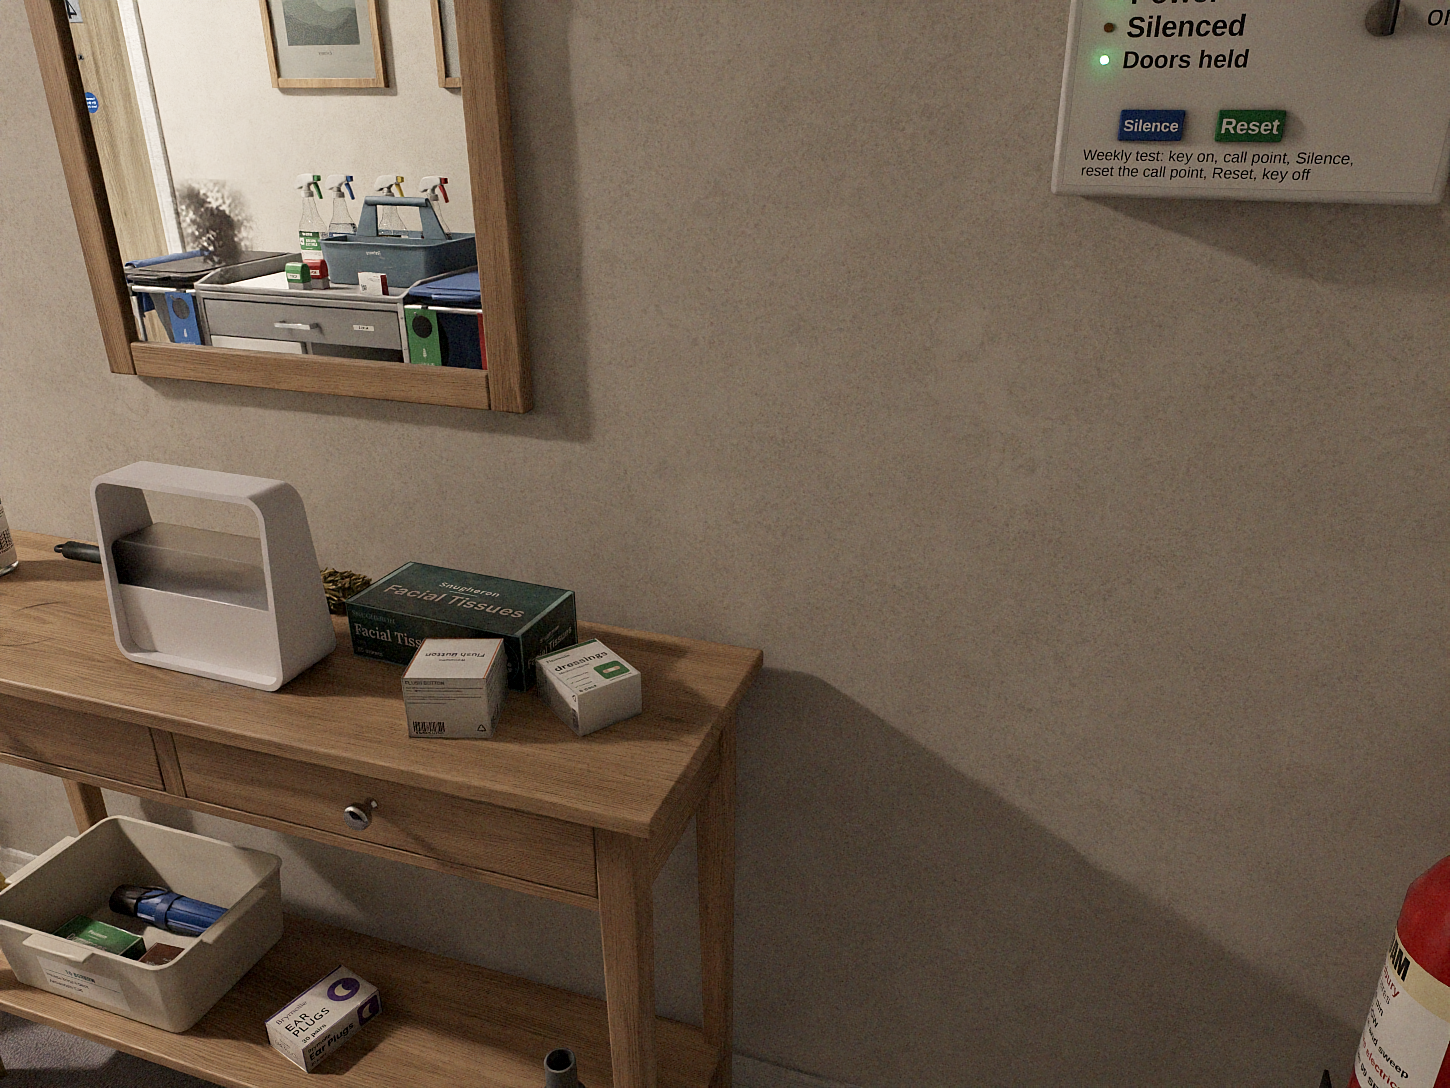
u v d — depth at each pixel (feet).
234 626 3.844
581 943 5.159
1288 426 3.280
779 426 3.824
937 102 3.260
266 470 4.685
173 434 4.783
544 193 3.783
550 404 4.096
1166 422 3.392
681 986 5.047
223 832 5.739
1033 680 3.873
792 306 3.645
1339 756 3.613
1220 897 3.956
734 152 3.514
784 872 4.585
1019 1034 4.500
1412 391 3.136
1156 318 3.287
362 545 4.667
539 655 3.884
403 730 3.608
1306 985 3.976
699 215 3.631
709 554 4.116
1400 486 3.241
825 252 3.540
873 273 3.515
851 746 4.234
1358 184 2.807
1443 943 2.964
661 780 3.344
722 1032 4.754
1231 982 4.075
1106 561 3.622
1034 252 3.330
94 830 5.538
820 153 3.427
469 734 3.563
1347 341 3.142
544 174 3.756
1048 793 4.026
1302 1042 4.073
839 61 3.306
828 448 3.795
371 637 4.014
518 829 3.466
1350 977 3.906
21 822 6.329
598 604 4.375
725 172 3.548
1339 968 3.907
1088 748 3.903
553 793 3.284
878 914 4.505
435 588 4.086
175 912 5.372
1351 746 3.587
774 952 4.776
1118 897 4.096
